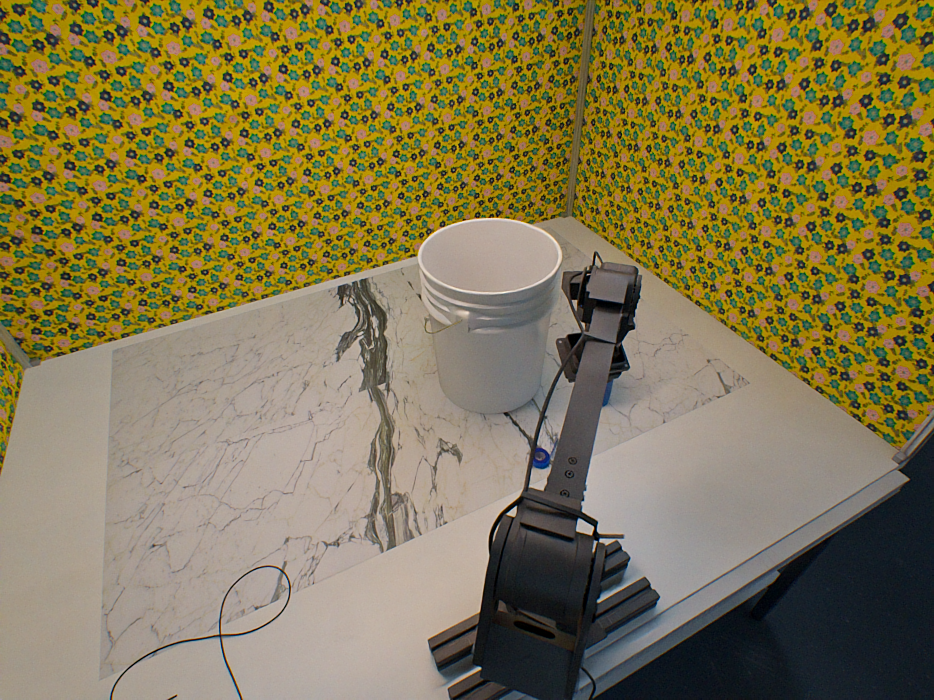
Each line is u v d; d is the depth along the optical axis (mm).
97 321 1443
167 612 914
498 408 1225
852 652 1588
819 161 1091
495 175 1743
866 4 927
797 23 1043
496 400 1205
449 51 1441
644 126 1506
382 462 1146
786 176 1167
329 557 984
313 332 1495
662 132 1452
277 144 1384
